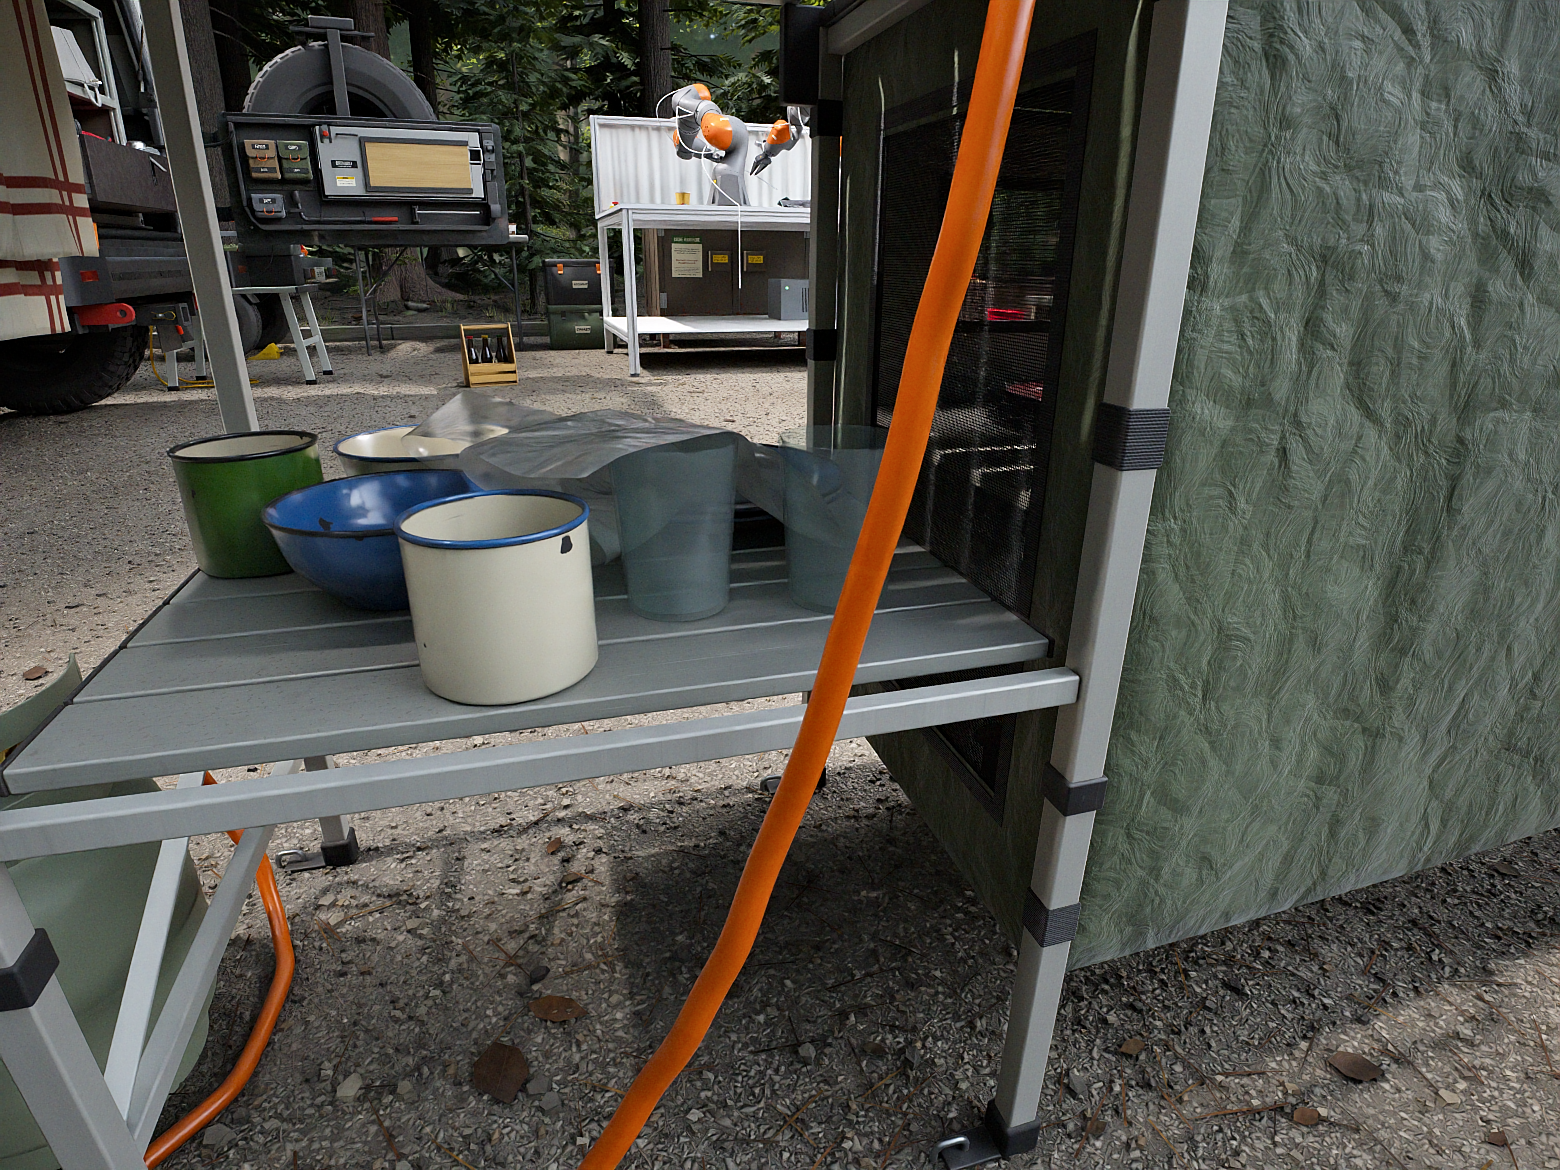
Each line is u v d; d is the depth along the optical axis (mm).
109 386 3462
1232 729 518
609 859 877
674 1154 581
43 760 331
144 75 3029
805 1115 608
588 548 397
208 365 5007
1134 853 534
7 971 324
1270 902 607
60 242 494
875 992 719
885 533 317
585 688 398
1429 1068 640
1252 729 523
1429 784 620
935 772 688
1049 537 499
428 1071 636
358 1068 638
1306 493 472
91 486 2289
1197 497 447
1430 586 531
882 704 412
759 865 357
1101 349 434
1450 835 650
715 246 5709
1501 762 639
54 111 505
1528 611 570
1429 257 434
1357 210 410
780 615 482
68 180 518
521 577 361
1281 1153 579
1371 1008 697
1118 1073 643
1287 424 448
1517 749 637
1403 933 778
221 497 504
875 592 326
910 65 596
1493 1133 581
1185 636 479
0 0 446
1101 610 424
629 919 797
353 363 5048
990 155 276
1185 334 409
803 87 723
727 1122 605
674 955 756
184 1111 597
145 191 2625
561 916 799
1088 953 564
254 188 3276
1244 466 448
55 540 1844
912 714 418
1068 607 481
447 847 890
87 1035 522
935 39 558
